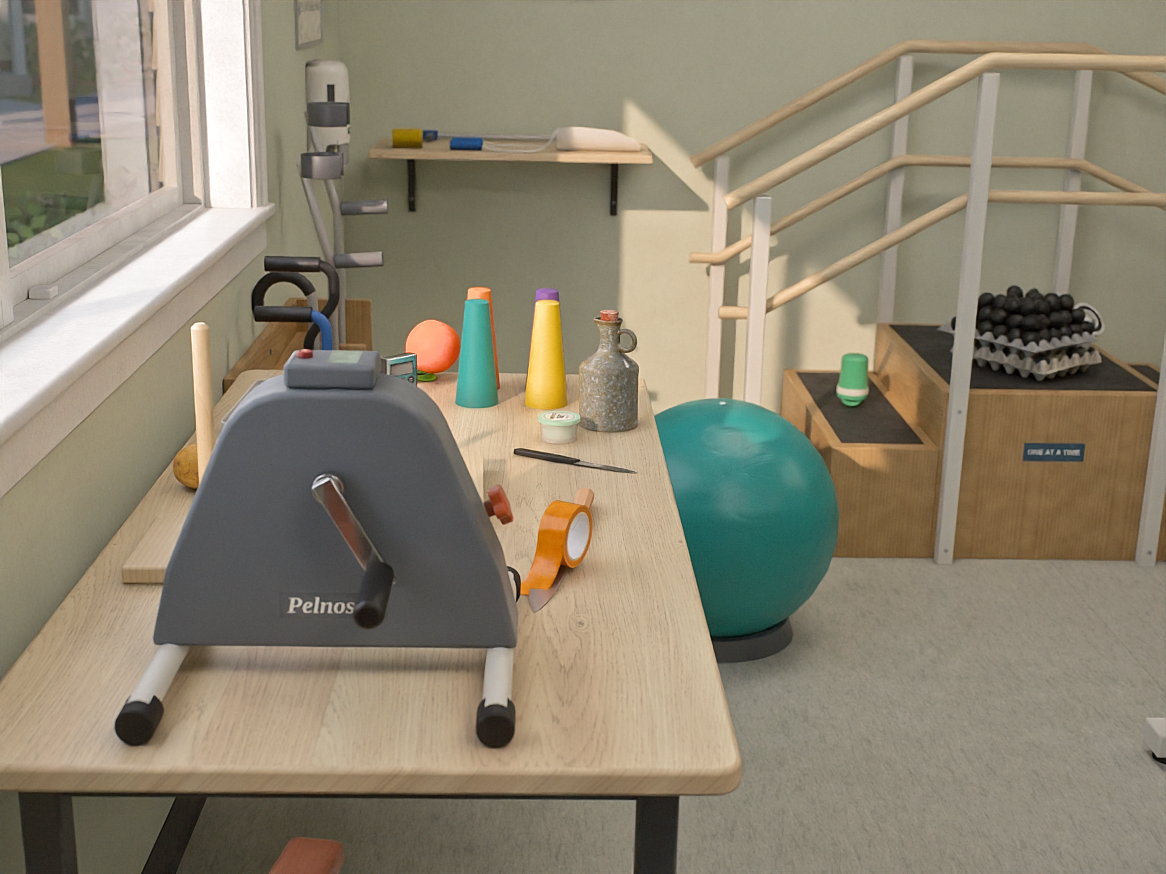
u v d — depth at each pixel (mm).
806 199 4692
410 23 4510
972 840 2690
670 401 4868
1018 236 4743
